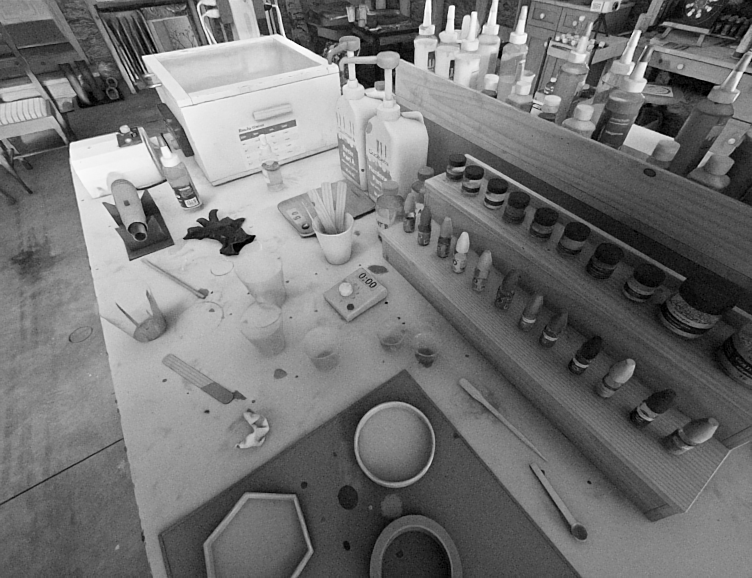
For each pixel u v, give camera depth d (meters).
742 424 0.395
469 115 0.738
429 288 0.635
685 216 0.498
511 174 0.716
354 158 0.857
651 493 0.409
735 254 0.470
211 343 0.602
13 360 1.581
